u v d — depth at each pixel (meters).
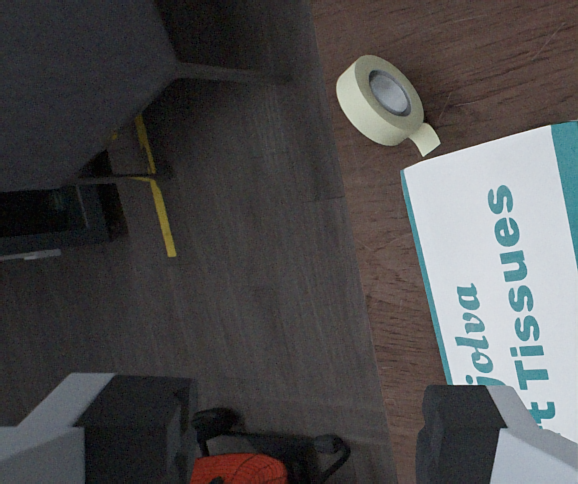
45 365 2.620
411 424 0.469
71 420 0.066
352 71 0.349
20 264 2.501
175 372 2.073
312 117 1.455
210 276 1.830
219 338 1.886
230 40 1.536
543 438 0.081
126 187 1.949
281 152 1.540
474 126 0.376
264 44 1.478
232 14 1.509
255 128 1.568
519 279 0.301
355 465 1.694
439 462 0.081
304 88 1.445
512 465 0.081
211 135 1.666
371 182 0.430
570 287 0.287
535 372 0.310
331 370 1.647
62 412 0.067
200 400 2.034
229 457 1.728
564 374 0.301
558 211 0.281
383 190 0.426
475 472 0.083
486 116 0.369
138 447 0.068
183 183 1.786
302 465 1.758
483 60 0.361
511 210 0.294
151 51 1.153
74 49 1.036
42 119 1.183
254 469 1.755
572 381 0.299
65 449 0.063
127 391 0.074
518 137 0.283
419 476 0.094
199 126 1.684
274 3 1.429
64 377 2.549
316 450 1.673
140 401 0.072
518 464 0.080
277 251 1.642
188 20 1.599
